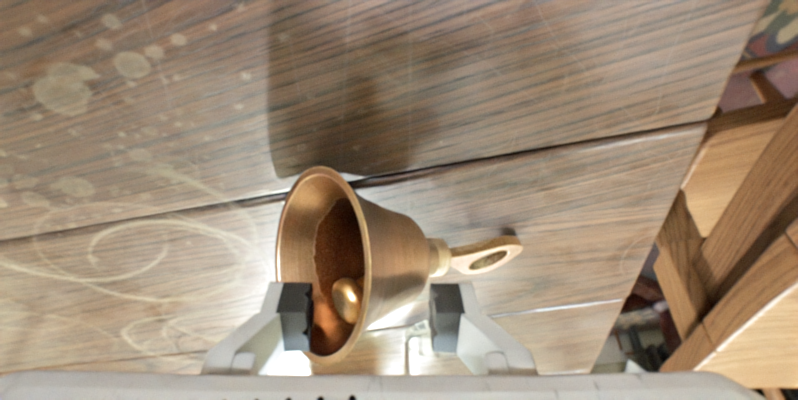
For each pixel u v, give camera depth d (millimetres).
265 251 217
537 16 126
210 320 278
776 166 343
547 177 182
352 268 190
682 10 126
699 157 632
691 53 138
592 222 210
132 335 293
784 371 437
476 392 116
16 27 121
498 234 215
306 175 167
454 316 153
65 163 164
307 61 134
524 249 227
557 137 165
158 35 125
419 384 118
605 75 143
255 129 155
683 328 500
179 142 158
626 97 151
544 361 374
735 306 346
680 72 143
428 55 135
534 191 189
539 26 129
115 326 280
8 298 246
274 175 174
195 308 264
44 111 144
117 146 158
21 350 308
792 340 363
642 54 137
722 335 371
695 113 158
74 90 138
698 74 144
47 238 202
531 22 128
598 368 2479
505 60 137
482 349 146
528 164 175
